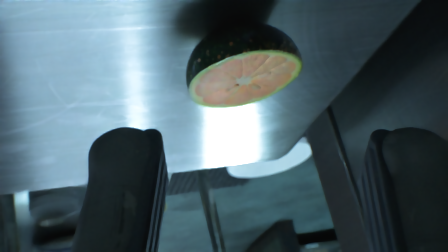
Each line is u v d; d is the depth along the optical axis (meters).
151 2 0.273
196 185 3.345
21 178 0.435
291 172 3.487
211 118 0.404
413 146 0.106
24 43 0.284
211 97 0.310
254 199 3.865
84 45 0.295
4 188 0.446
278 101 0.399
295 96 0.396
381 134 0.110
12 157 0.399
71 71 0.314
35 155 0.403
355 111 0.458
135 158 0.110
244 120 0.417
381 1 0.310
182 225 4.120
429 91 0.375
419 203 0.100
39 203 1.905
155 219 0.110
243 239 4.902
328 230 5.209
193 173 3.149
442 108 0.366
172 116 0.389
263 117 0.418
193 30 0.301
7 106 0.335
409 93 0.394
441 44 0.361
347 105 0.468
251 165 1.854
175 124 0.401
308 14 0.308
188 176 3.178
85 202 0.107
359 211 0.476
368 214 0.113
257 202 3.945
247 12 0.296
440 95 0.366
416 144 0.106
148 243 0.104
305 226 4.891
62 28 0.278
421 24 0.376
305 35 0.327
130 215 0.103
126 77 0.331
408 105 0.397
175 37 0.304
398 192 0.102
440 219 0.098
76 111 0.357
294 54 0.286
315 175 3.633
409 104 0.395
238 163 0.495
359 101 0.451
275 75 0.302
